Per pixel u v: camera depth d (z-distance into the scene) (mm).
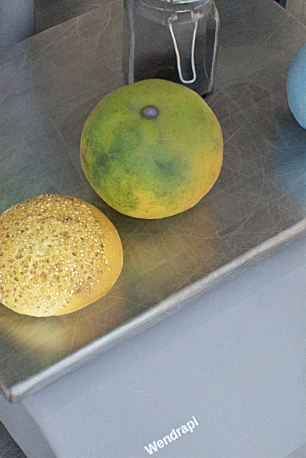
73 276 558
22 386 548
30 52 710
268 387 605
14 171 641
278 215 626
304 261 631
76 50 712
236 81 698
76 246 562
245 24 736
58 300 558
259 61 712
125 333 575
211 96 688
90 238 568
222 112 679
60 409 562
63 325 572
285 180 644
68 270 557
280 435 600
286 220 624
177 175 582
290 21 741
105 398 572
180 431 581
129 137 578
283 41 726
